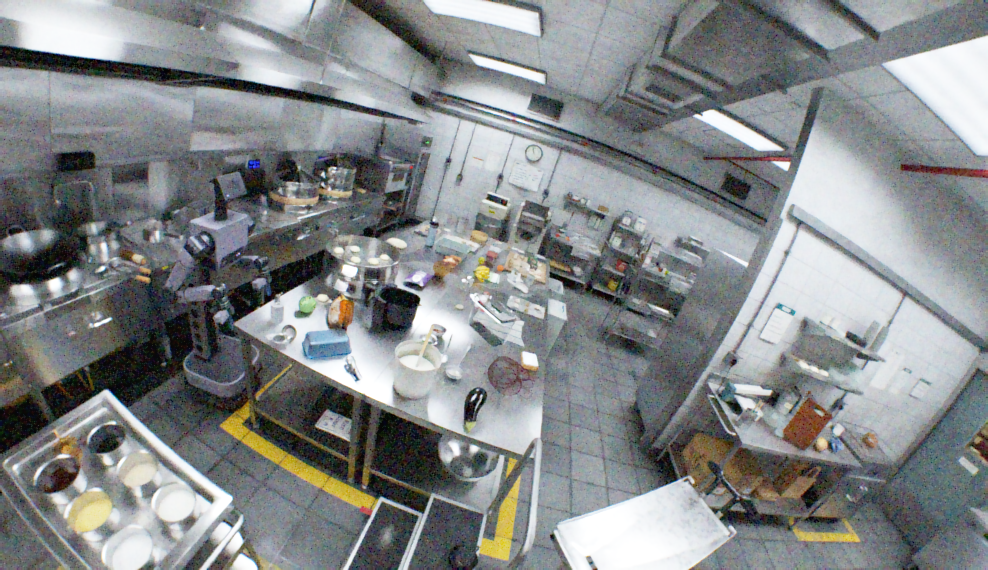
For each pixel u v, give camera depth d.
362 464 1.797
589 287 6.422
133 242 1.546
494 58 4.459
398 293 2.033
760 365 2.189
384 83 4.060
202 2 1.296
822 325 1.840
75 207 1.249
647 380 3.062
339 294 1.998
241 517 0.703
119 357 1.536
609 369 3.798
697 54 1.559
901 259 1.703
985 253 1.454
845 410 2.175
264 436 1.672
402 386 1.406
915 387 1.950
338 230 3.711
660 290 6.270
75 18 0.636
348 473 1.628
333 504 1.488
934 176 1.425
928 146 1.224
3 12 0.390
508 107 5.682
